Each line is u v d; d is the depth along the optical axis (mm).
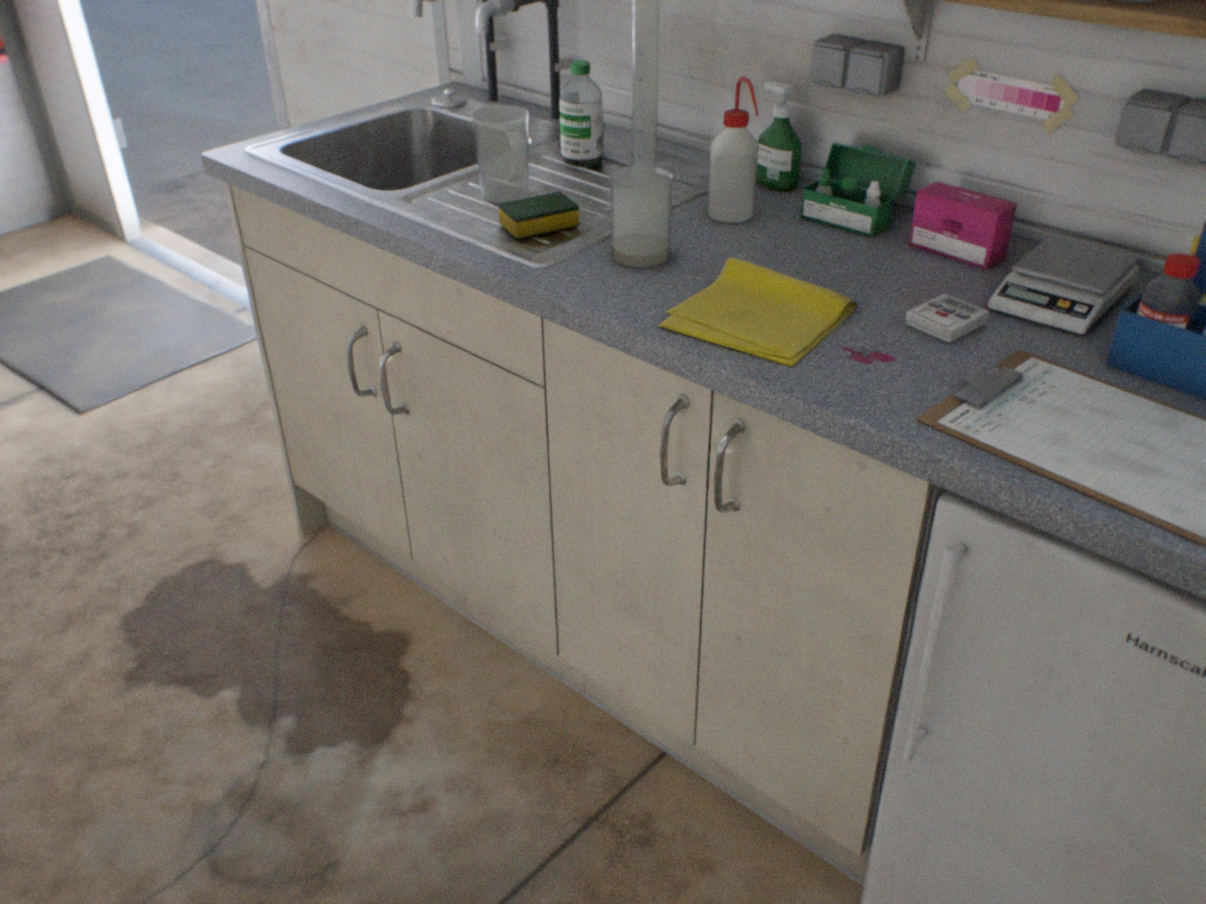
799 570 1491
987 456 1213
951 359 1390
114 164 3827
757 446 1445
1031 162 1642
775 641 1588
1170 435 1236
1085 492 1152
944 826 1487
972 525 1244
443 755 2029
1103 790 1281
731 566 1583
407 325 1889
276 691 2165
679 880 1811
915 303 1518
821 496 1406
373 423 2115
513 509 1910
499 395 1793
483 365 1787
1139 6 1369
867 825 1634
